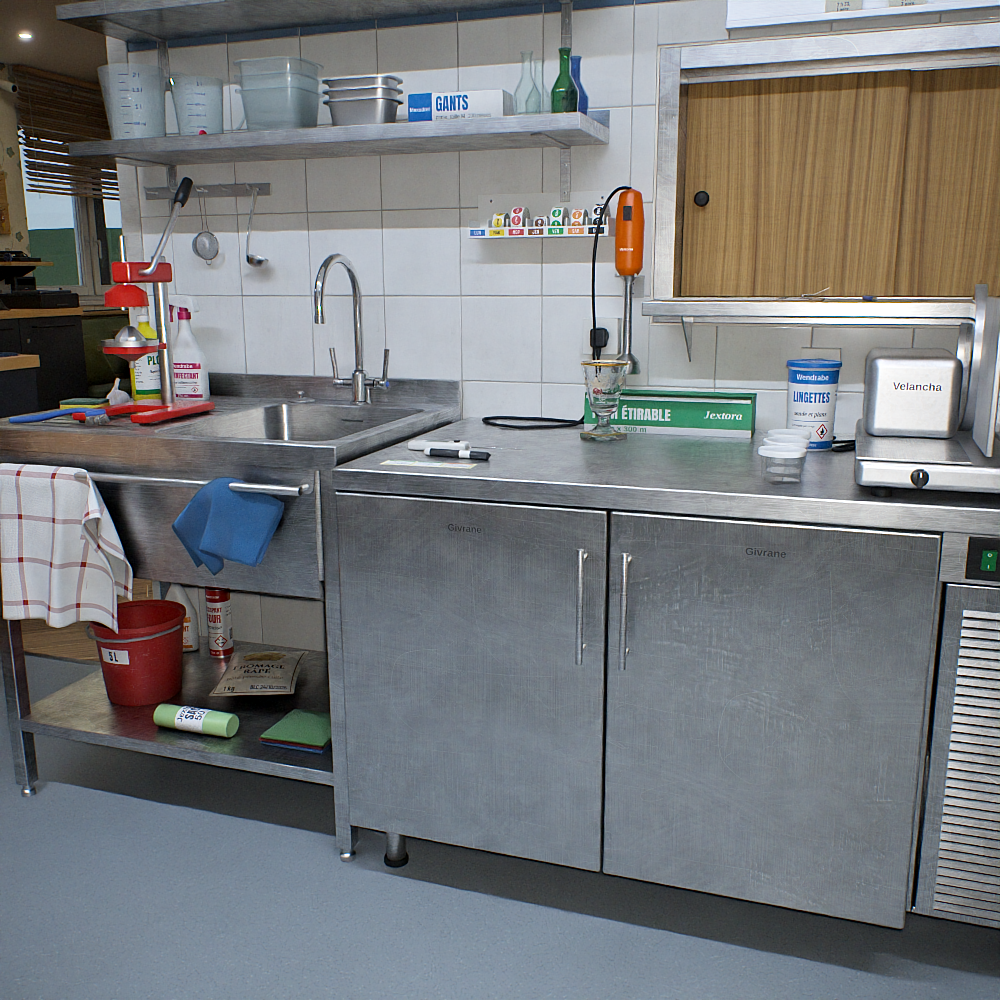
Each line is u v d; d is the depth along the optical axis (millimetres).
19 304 6324
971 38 1973
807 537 1571
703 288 2336
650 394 2255
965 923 1887
